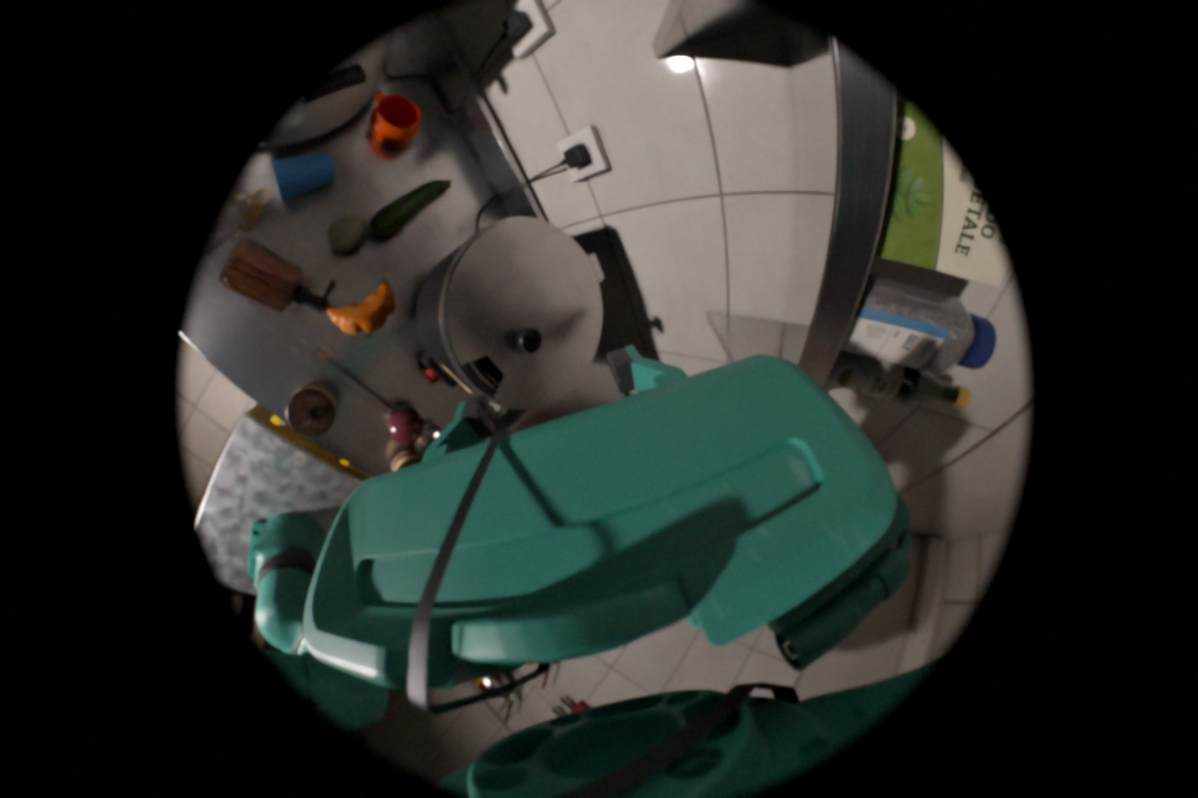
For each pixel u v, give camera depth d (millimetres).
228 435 332
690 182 292
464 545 50
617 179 342
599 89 210
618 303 616
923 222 76
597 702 617
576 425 74
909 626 327
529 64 187
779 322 399
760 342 387
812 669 442
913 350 144
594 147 290
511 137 327
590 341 488
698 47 116
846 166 57
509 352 343
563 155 304
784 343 326
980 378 156
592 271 438
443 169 328
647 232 409
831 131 53
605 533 51
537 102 251
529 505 57
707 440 60
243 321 141
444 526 55
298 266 196
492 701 664
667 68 155
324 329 264
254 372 171
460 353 281
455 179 358
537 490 60
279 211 134
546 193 426
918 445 339
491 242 268
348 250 258
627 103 219
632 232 425
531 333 330
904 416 332
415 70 163
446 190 355
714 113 188
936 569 369
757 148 201
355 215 226
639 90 196
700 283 444
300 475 247
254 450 174
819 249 116
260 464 183
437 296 267
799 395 63
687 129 223
